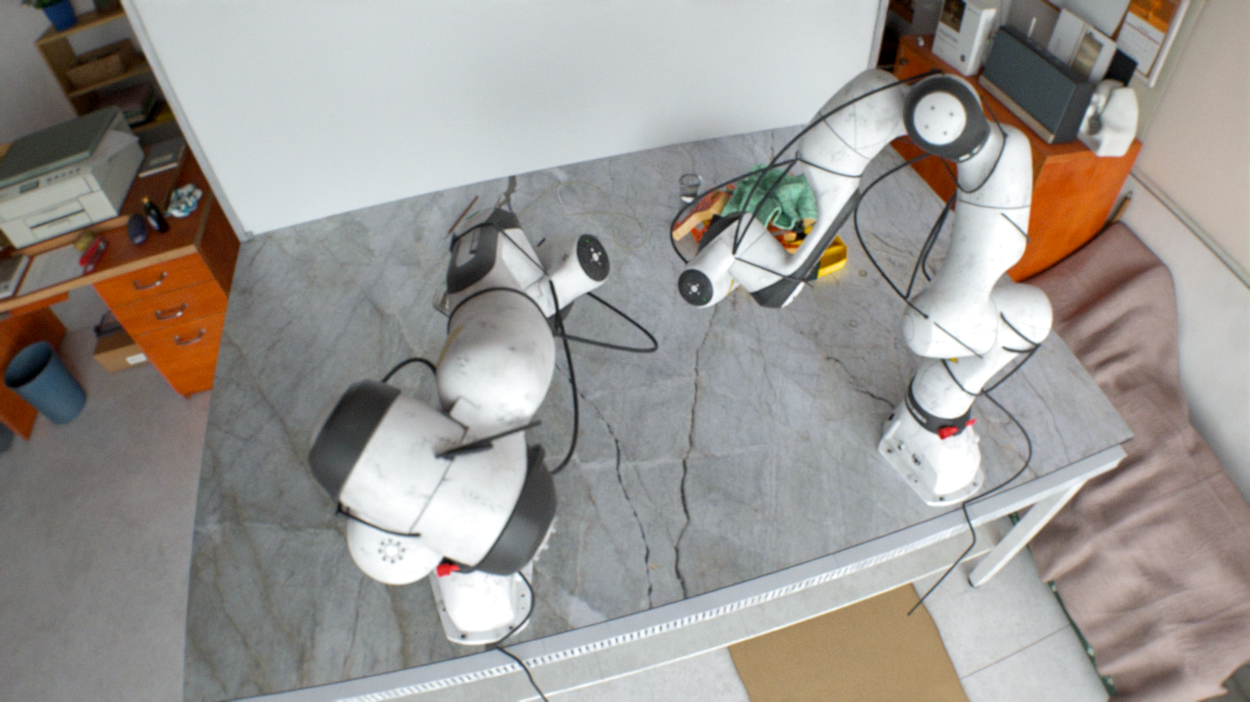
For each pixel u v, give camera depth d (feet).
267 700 3.148
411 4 4.646
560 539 3.749
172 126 11.469
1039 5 6.134
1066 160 5.124
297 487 4.004
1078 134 5.230
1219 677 4.020
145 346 7.100
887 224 5.432
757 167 5.065
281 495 3.967
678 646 5.233
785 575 3.563
